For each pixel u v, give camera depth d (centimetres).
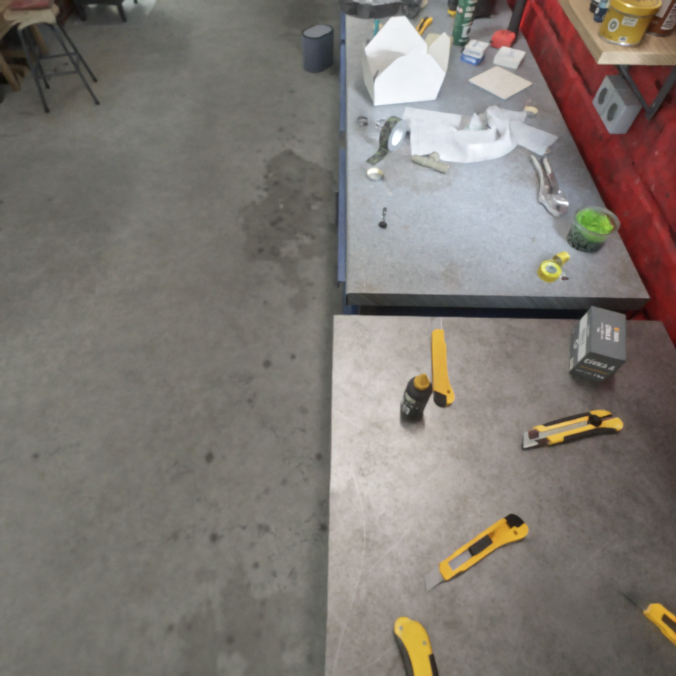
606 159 114.5
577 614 62.3
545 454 75.1
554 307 97.8
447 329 89.2
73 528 150.5
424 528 68.3
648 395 81.5
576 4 93.5
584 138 125.1
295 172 258.9
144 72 319.8
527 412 79.4
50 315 199.7
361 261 99.4
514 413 79.2
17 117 286.0
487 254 101.0
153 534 149.8
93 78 309.2
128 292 207.7
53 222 232.9
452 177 116.4
